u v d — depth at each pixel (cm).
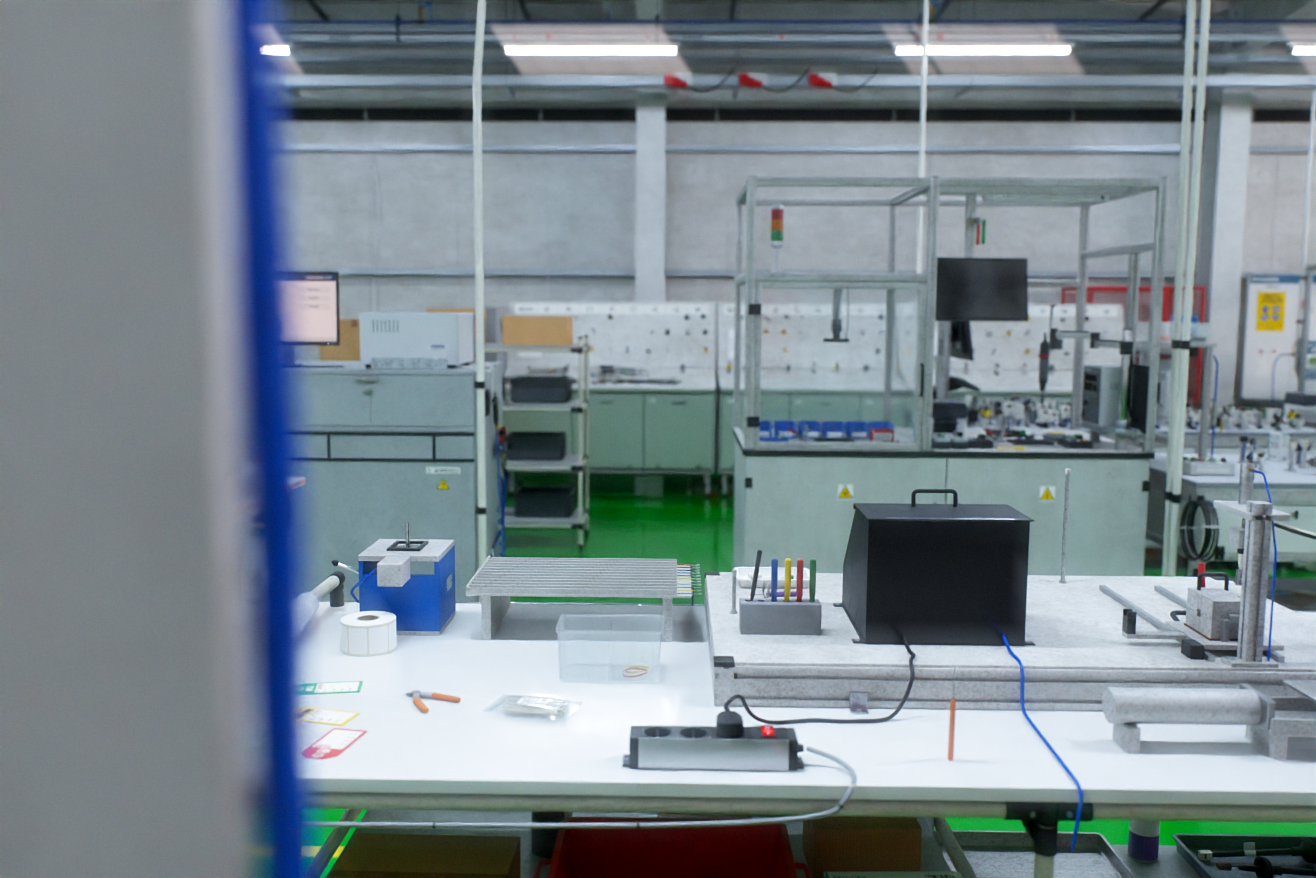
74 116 31.1
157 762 33.2
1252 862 254.5
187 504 32.3
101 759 33.2
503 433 545.5
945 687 194.2
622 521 875.8
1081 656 198.8
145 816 33.4
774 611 210.5
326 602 263.4
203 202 31.3
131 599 32.6
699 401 957.7
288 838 34.1
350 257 1236.5
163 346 31.8
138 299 31.6
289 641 33.8
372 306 1242.1
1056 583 252.1
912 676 191.6
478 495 493.6
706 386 952.2
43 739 33.2
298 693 34.1
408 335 498.8
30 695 33.0
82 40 30.9
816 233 1222.4
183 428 32.0
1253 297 1201.9
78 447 32.1
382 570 227.9
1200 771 169.0
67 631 32.8
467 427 492.0
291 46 953.7
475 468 496.0
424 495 495.6
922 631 204.9
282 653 33.7
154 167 31.2
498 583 237.0
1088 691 193.7
